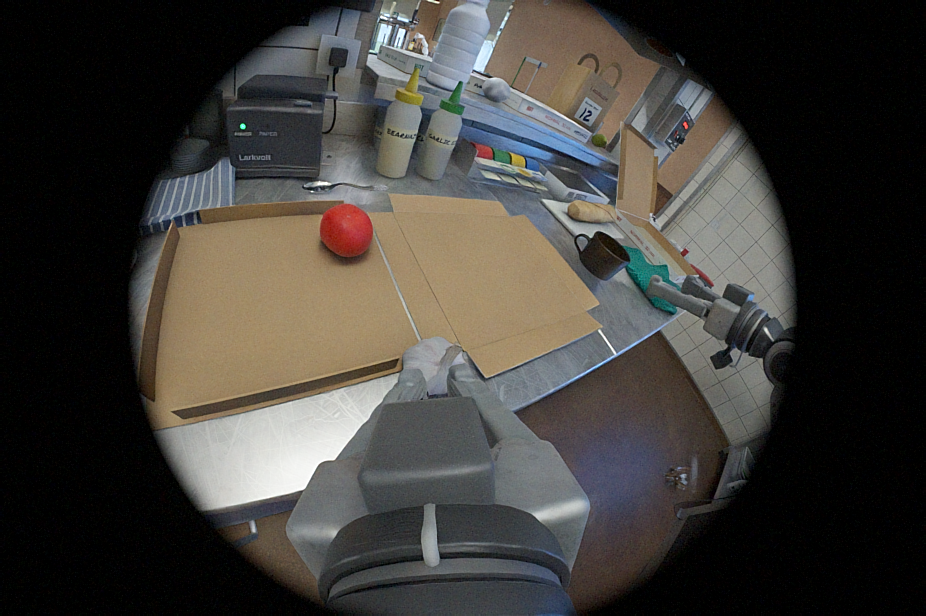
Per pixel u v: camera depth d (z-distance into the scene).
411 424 0.069
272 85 0.280
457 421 0.070
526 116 0.631
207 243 0.235
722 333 0.258
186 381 0.156
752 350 0.226
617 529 1.016
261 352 0.201
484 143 0.704
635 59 1.812
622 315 0.474
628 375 1.778
